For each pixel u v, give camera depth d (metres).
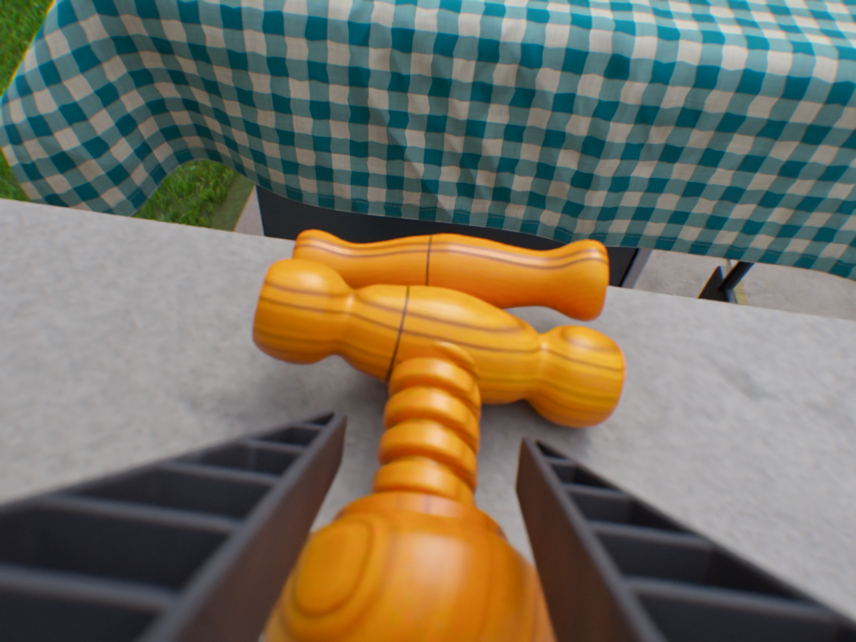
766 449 0.157
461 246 0.158
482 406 0.159
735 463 0.154
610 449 0.154
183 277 0.179
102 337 0.164
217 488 0.072
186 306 0.172
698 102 0.324
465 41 0.318
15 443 0.144
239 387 0.158
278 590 0.072
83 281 0.175
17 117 0.363
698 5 0.341
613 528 0.072
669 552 0.071
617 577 0.058
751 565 0.066
